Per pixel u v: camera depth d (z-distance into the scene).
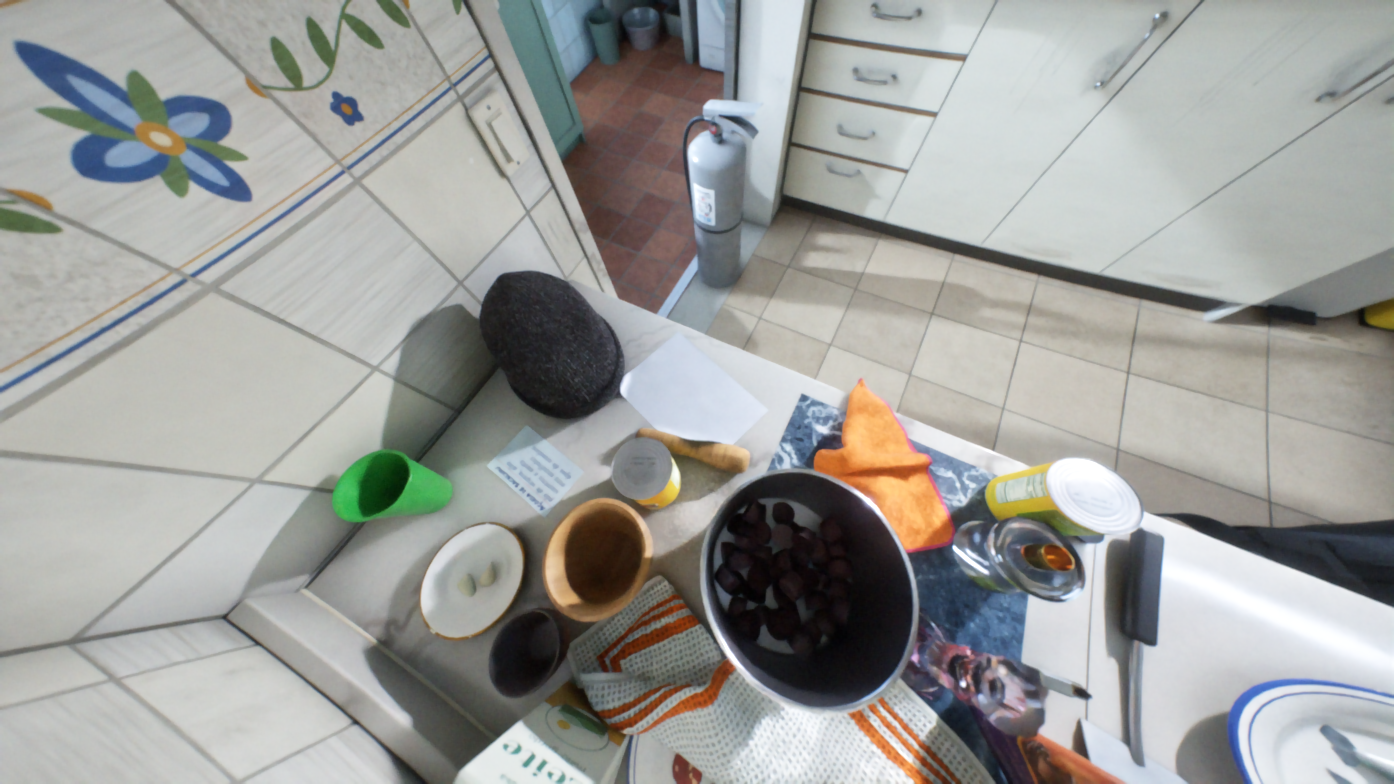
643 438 0.474
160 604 0.417
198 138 0.315
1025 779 0.365
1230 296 1.465
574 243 0.701
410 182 0.435
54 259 0.292
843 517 0.437
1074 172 1.336
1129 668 0.443
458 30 0.425
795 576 0.425
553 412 0.554
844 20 1.275
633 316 0.675
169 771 0.322
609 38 2.514
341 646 0.464
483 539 0.524
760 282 1.808
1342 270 1.417
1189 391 1.473
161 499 0.380
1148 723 0.426
